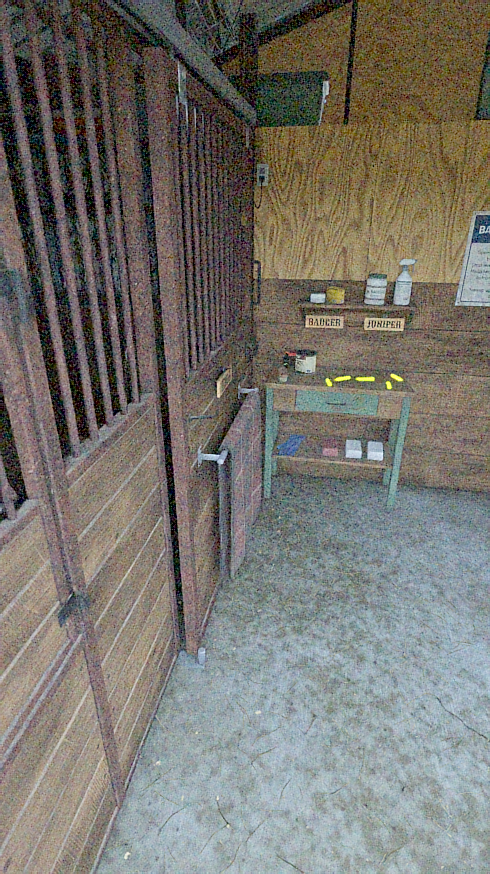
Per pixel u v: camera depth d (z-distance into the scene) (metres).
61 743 1.150
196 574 1.977
